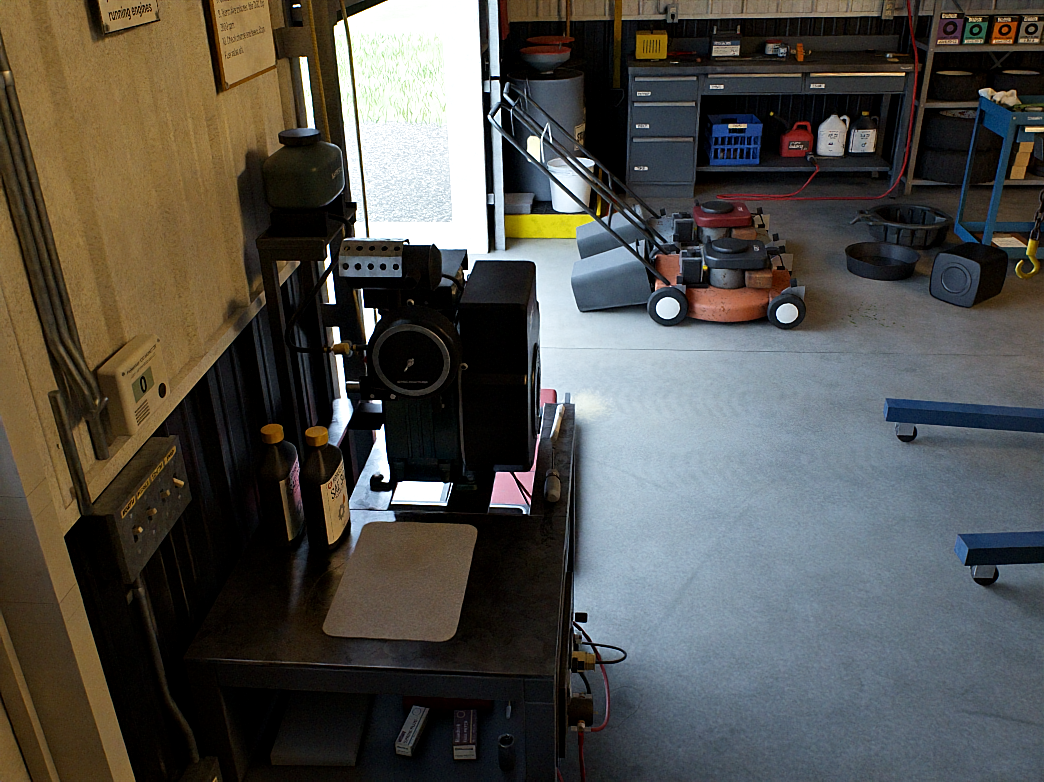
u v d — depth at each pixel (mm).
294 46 1988
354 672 1502
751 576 2799
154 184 1480
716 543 2947
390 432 1914
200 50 1612
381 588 1659
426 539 1785
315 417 2336
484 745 1714
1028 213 5899
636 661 2497
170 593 1563
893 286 4850
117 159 1367
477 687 1493
